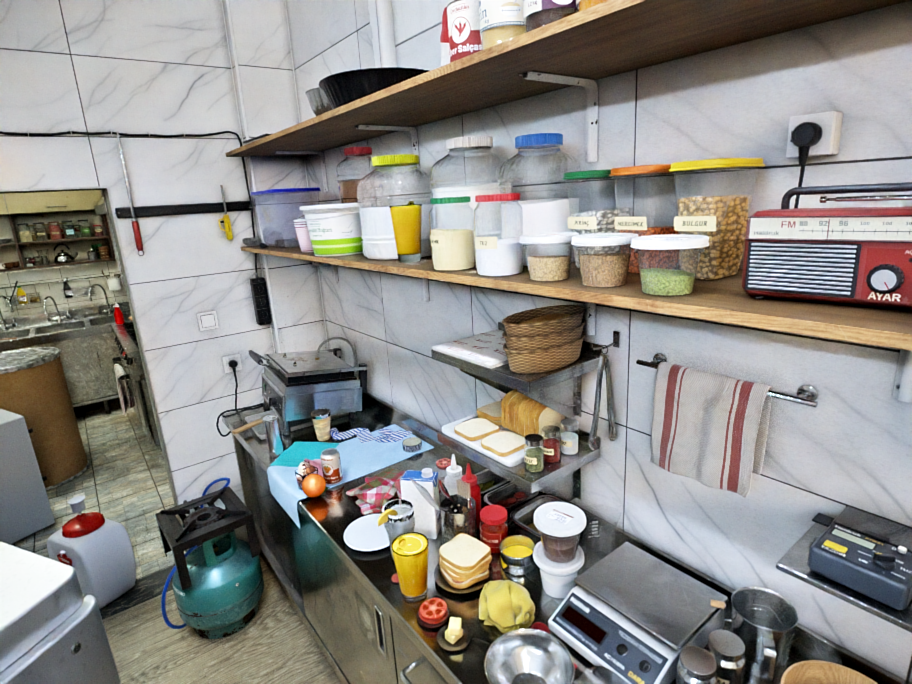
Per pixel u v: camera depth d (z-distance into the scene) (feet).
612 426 4.324
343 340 8.046
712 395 3.402
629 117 3.686
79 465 12.396
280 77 7.827
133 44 6.846
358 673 5.501
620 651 3.352
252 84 7.608
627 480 4.367
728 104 3.147
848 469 3.027
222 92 7.591
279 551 7.815
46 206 15.199
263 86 7.704
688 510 3.952
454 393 6.194
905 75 2.484
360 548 4.702
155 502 11.008
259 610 7.870
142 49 6.915
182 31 7.155
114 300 17.558
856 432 2.957
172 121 7.272
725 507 3.703
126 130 6.966
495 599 3.829
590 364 4.236
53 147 6.531
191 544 6.852
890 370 2.771
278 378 7.467
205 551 7.153
